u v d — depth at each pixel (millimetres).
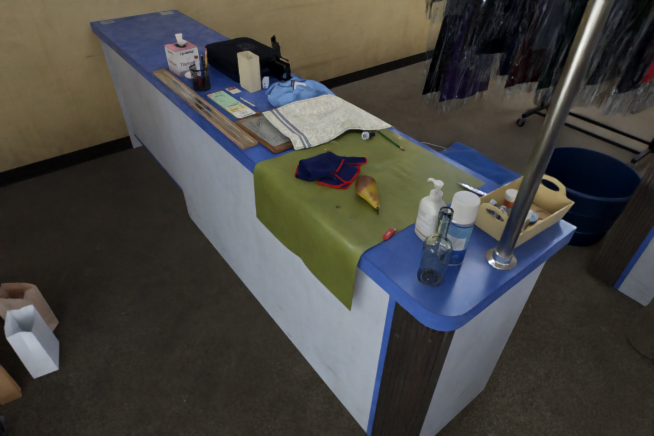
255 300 2165
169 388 1795
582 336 2030
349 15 3937
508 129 3641
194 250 2437
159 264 2348
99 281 2245
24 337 1691
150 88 2385
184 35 2538
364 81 4404
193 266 2341
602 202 2232
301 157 1495
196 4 3058
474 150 3252
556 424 1705
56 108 2847
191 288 2219
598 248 2508
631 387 1833
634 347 1977
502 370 1885
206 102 1809
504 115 3848
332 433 1663
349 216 1245
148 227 2584
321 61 4009
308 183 1371
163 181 2960
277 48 1910
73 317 2066
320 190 1342
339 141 1588
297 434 1658
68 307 2111
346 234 1178
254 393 1784
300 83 1838
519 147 3408
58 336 1982
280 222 1427
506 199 1227
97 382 1810
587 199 2248
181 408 1730
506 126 3683
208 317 2079
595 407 1762
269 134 1585
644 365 1916
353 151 1534
